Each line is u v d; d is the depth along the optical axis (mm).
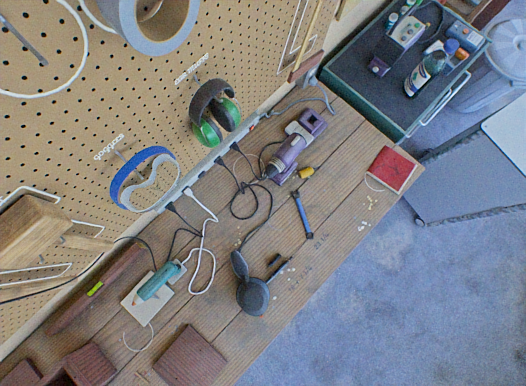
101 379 840
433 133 2094
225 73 643
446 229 1940
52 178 474
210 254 1012
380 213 1048
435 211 1706
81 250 738
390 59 1036
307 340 1783
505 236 1931
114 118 482
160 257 1009
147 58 442
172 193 932
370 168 1078
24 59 312
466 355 1769
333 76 1150
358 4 1051
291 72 817
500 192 1260
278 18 643
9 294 545
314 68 1027
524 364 1760
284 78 938
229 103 657
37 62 325
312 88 1158
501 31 1693
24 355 938
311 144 1106
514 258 1900
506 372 1749
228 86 579
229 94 628
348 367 1751
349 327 1801
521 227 1945
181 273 985
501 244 1920
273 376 1738
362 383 1732
